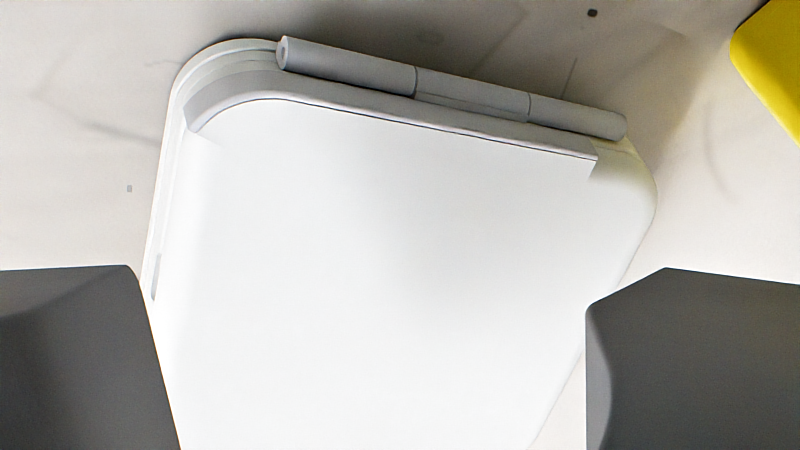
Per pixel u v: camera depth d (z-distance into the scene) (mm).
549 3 153
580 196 163
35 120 136
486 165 151
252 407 168
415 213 152
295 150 136
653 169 187
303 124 134
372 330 166
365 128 138
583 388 227
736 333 68
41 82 132
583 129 160
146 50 135
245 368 161
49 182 143
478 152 148
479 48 154
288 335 160
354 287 158
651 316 71
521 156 152
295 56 133
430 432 191
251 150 134
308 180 140
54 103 135
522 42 156
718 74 176
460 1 147
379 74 139
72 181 144
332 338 164
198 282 146
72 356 75
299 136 135
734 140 189
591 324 68
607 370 58
